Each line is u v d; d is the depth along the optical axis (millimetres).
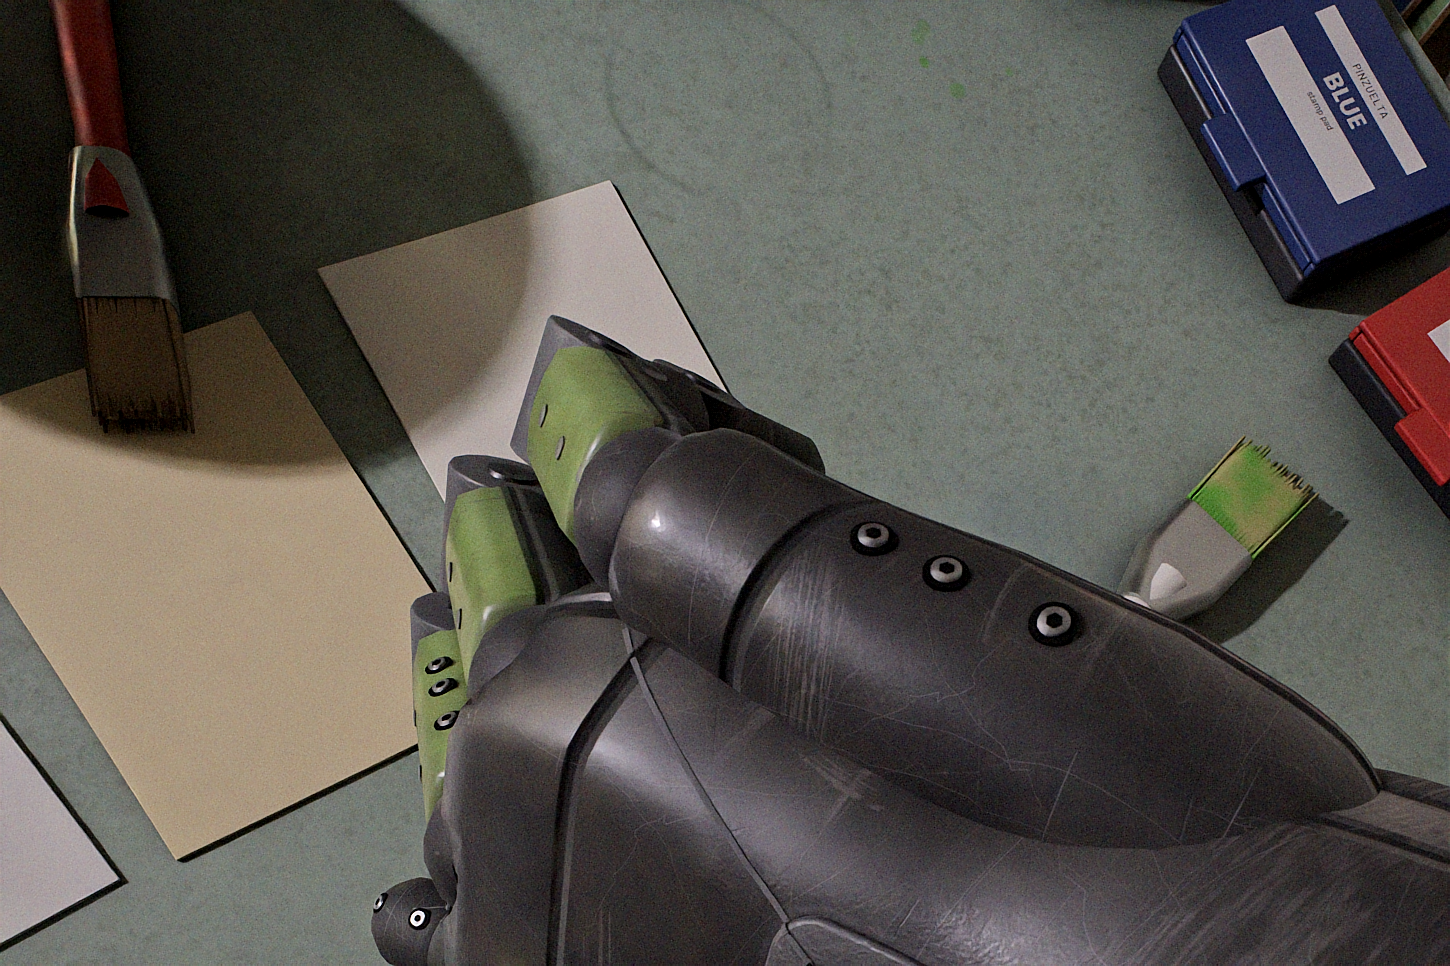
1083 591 85
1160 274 429
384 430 366
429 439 366
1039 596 83
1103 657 81
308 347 367
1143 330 423
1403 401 418
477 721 102
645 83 408
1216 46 427
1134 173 436
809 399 394
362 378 368
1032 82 436
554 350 120
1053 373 413
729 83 414
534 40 403
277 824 335
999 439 404
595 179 397
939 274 413
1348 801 78
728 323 395
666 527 89
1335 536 419
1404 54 440
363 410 366
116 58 365
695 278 396
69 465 345
